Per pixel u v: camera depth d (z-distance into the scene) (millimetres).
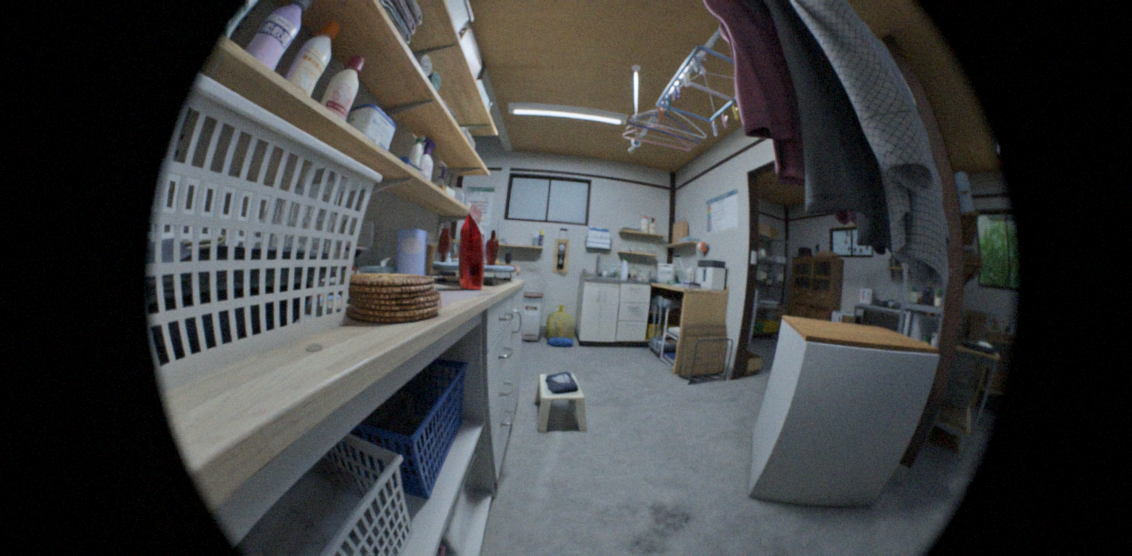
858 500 318
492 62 1426
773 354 2763
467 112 1187
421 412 656
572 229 3413
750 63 227
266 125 57
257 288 123
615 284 2981
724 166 2304
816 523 373
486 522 579
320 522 112
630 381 2078
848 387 512
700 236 2858
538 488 838
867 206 149
